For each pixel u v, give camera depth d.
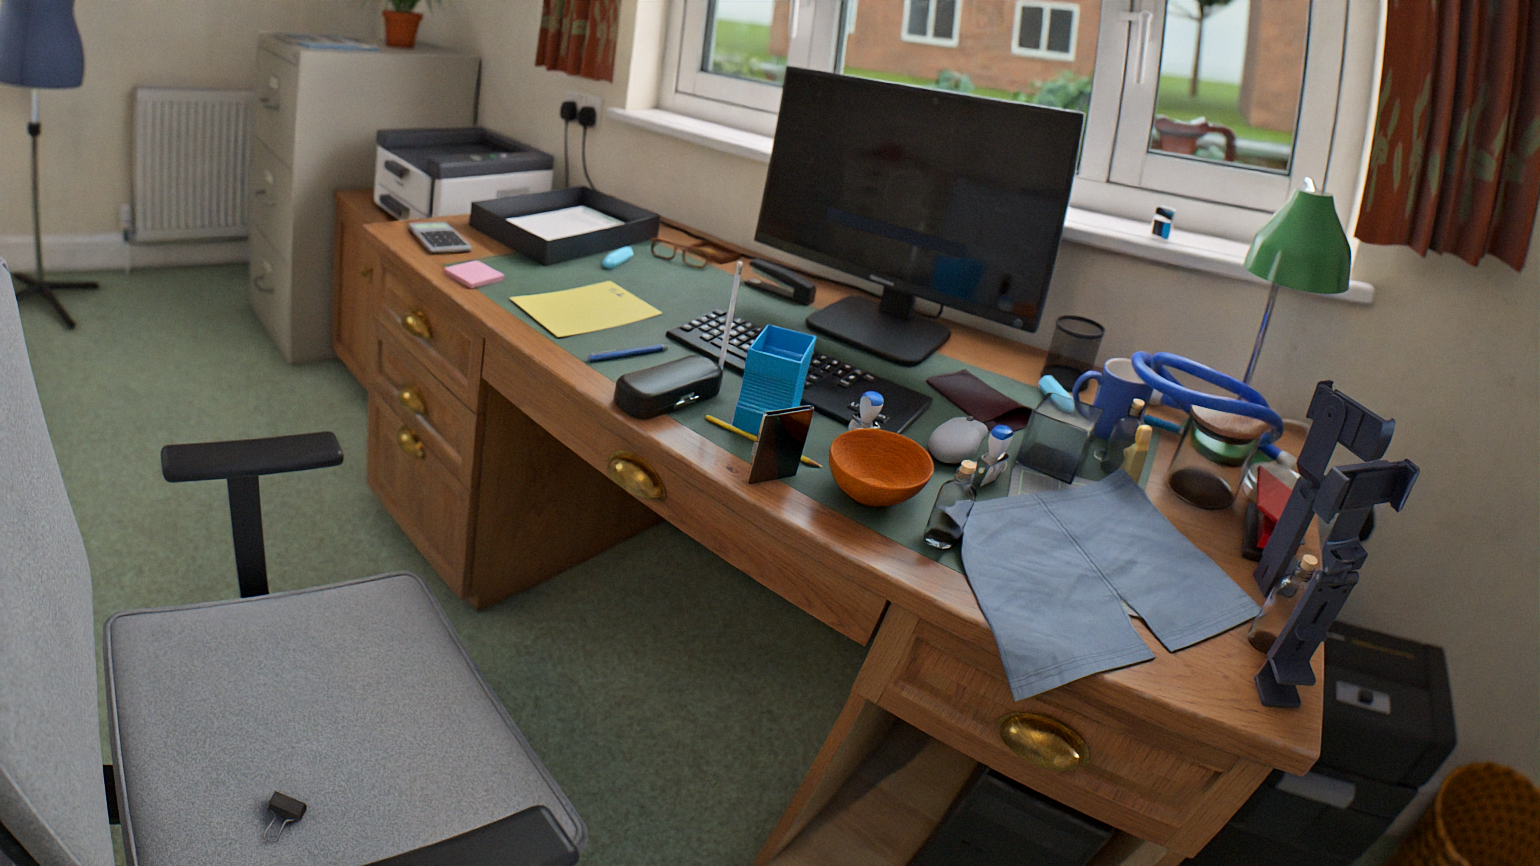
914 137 1.045
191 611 0.623
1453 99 0.479
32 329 1.802
